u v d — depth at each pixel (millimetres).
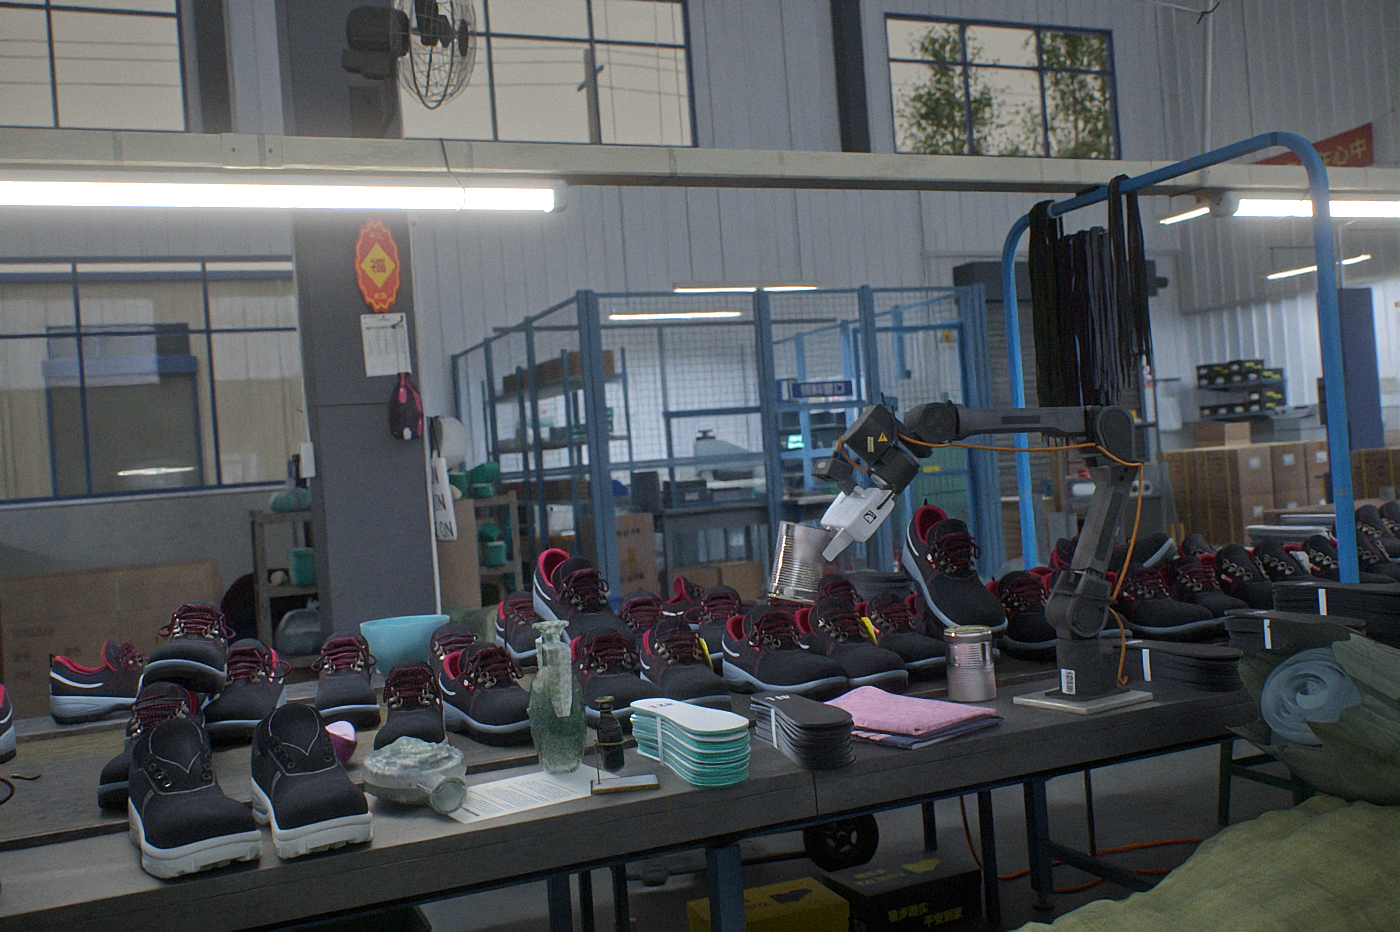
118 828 1595
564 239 11918
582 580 2304
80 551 10254
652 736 1754
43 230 10246
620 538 8185
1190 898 1479
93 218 10390
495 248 11673
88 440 10345
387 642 2606
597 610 2292
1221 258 14229
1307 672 1672
